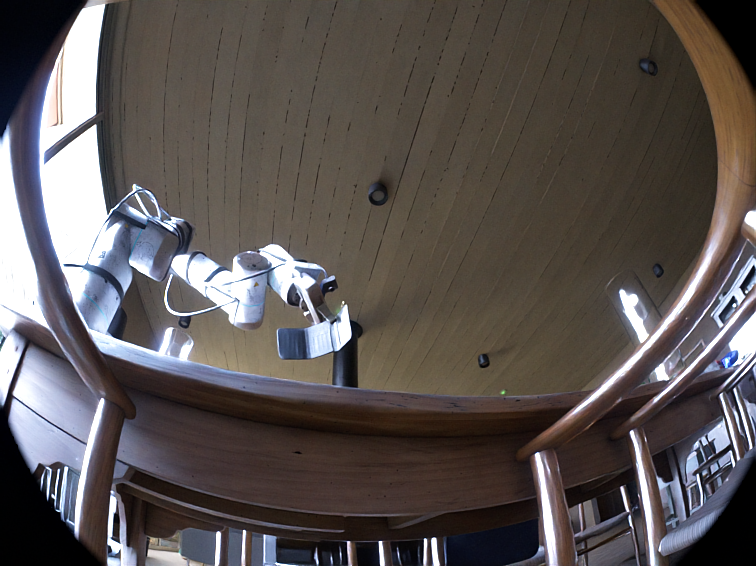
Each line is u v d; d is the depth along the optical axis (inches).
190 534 93.87
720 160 4.88
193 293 124.78
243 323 36.31
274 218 105.35
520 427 16.38
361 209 105.67
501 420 15.26
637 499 188.26
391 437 15.28
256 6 60.62
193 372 12.06
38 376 9.62
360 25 68.27
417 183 100.58
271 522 13.85
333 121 86.19
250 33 65.82
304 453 13.54
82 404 10.40
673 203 105.55
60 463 7.55
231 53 68.78
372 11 65.71
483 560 34.35
